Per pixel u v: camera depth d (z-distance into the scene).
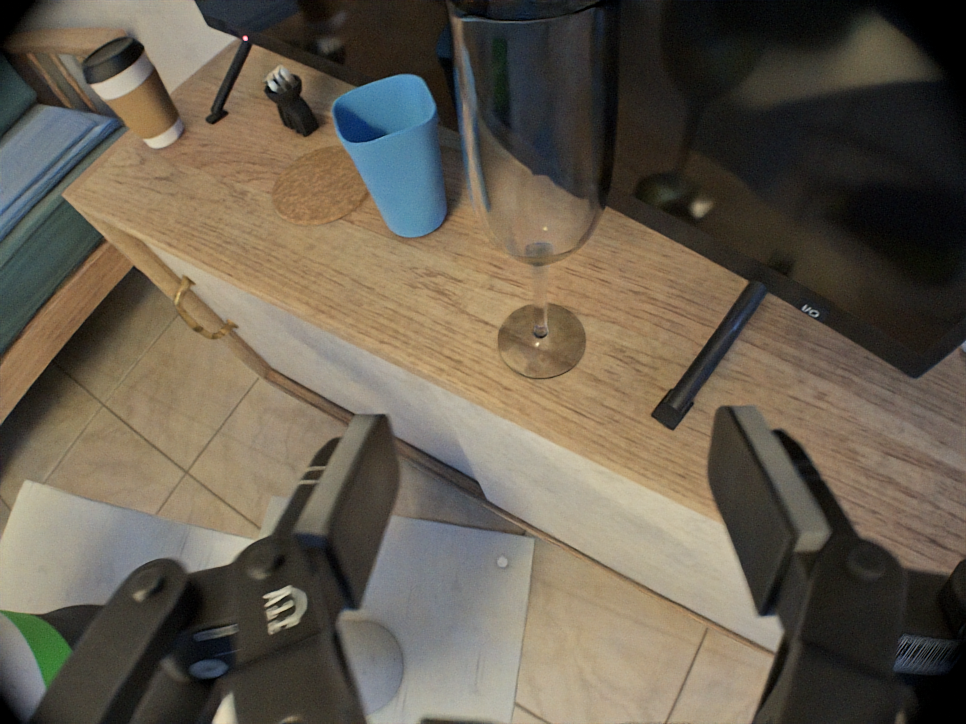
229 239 0.414
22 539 0.346
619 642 0.765
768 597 0.078
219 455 1.016
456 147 0.426
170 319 1.210
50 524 0.349
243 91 0.524
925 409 0.269
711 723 0.691
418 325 0.346
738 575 0.377
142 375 1.142
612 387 0.305
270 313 0.542
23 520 0.354
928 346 0.209
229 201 0.437
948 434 0.260
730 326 0.269
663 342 0.314
